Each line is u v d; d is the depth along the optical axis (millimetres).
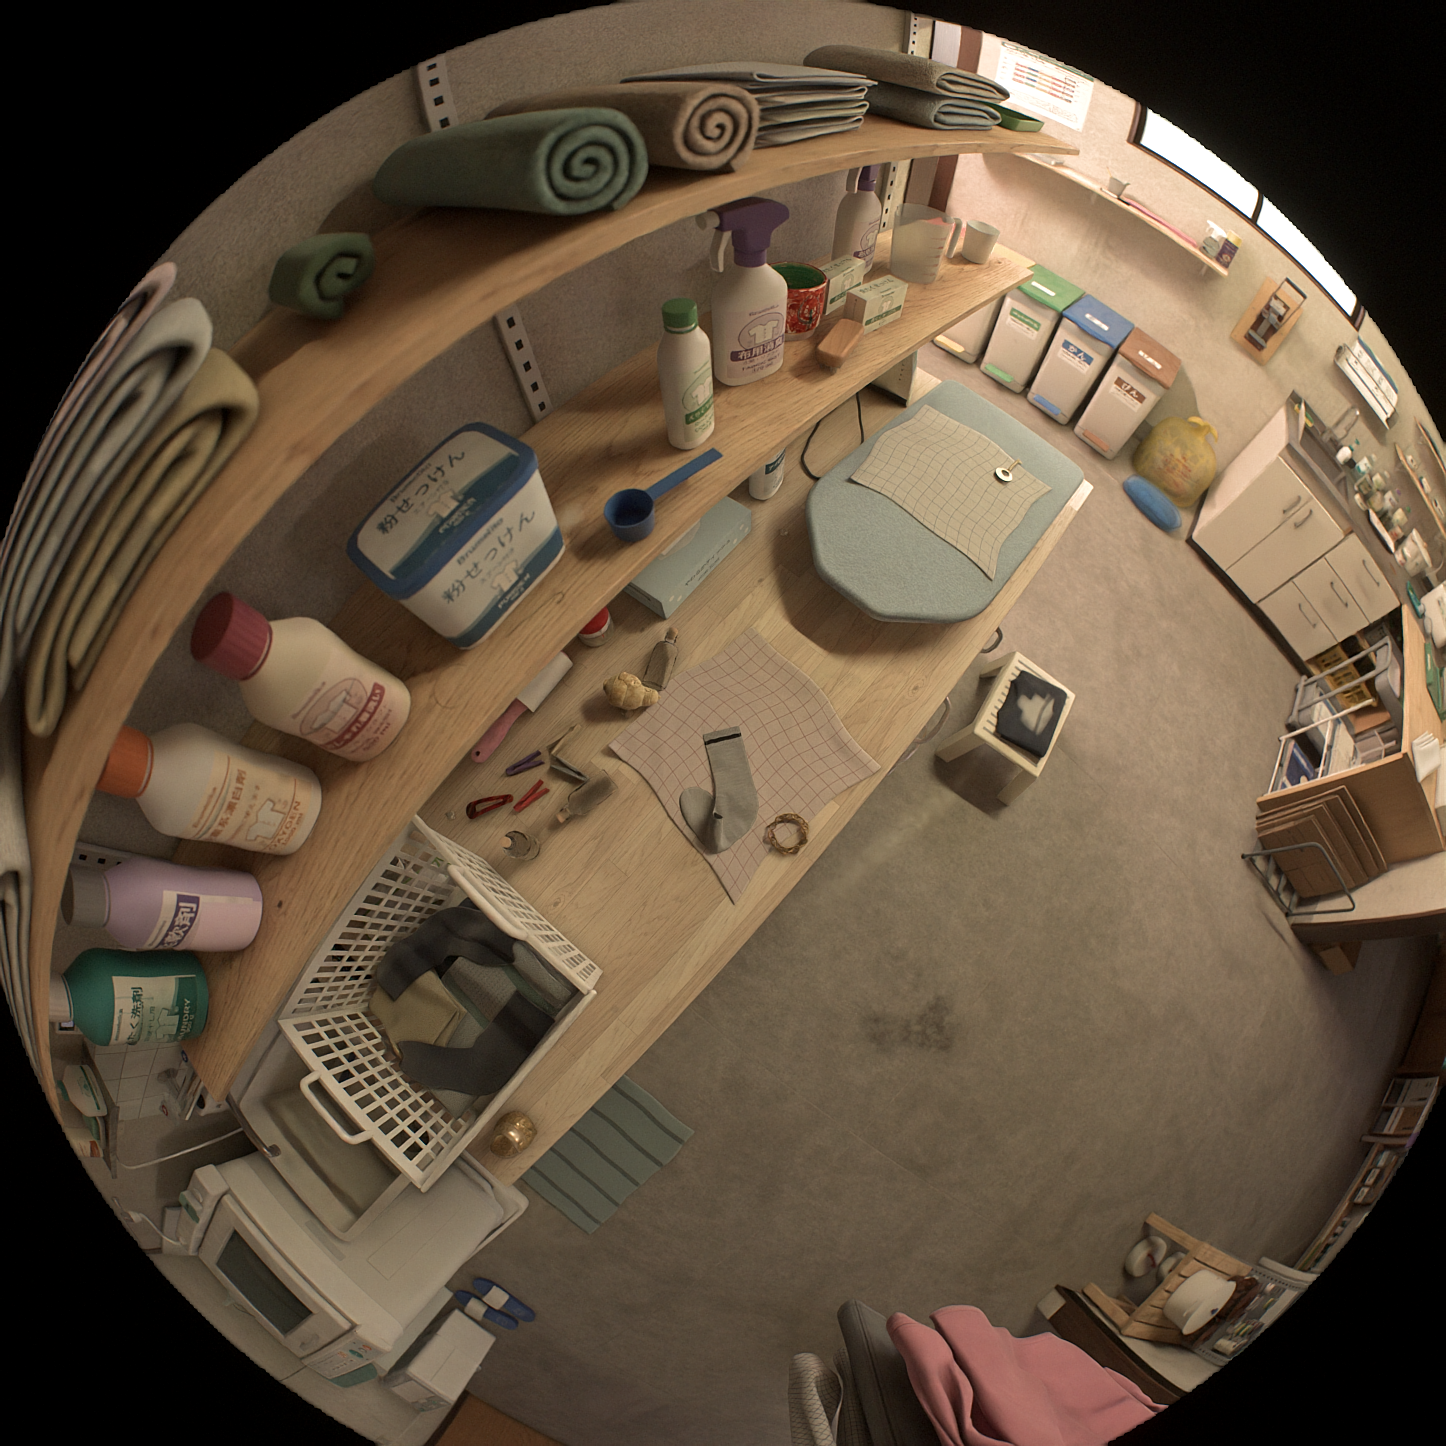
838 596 931
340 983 659
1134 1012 1539
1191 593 1908
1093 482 2026
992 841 1682
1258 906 1603
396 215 238
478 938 720
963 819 1698
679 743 873
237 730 475
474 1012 693
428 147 153
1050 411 2004
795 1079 1524
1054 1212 1372
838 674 899
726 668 900
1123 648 1838
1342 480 1173
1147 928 1604
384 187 181
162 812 273
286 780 405
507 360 467
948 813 1703
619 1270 1353
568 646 912
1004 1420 207
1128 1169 1393
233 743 349
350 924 805
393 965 703
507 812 850
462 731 474
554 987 694
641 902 820
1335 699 1624
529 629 496
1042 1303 1244
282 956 423
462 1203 1212
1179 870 1648
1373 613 1215
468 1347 1079
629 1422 1119
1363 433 956
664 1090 1516
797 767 865
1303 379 1083
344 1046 1068
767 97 199
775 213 363
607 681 847
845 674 899
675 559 881
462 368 432
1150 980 1562
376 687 420
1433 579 971
